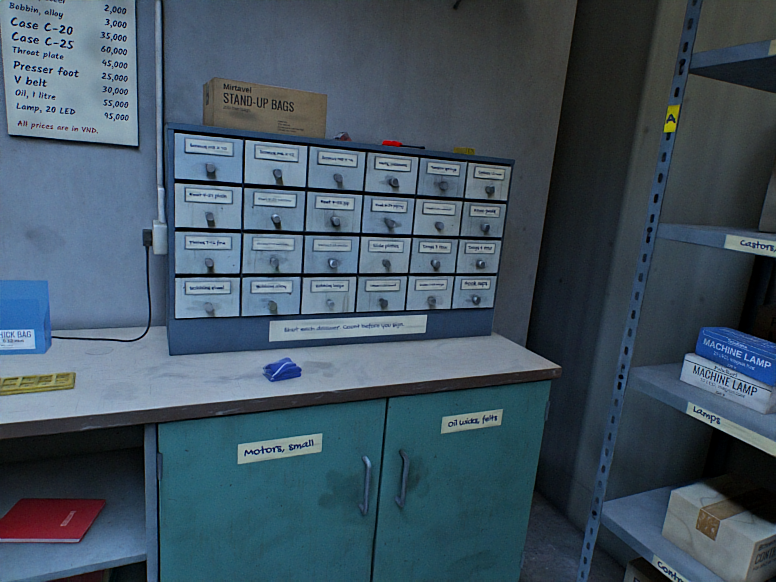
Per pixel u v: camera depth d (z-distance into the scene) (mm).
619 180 1955
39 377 1150
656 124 1810
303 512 1298
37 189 1395
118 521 1301
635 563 1439
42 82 1335
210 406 1126
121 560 1185
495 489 1552
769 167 1483
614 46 1967
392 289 1573
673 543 1298
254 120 1346
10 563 1143
